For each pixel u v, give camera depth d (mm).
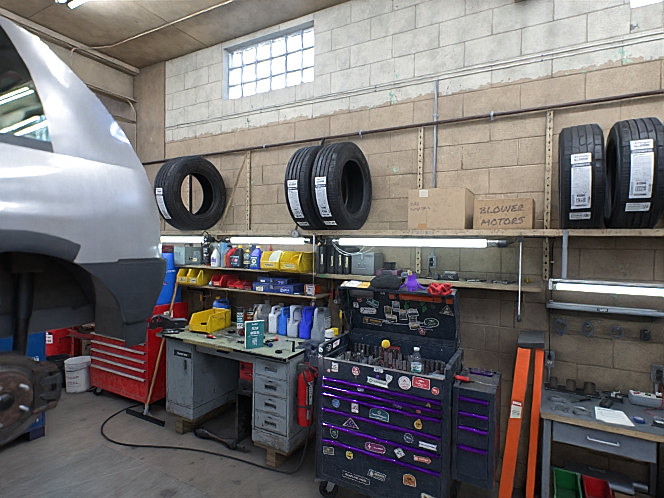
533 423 2287
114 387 4127
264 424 3009
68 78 1346
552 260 2659
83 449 3237
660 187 1881
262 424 3017
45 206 1143
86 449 3238
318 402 2617
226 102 4136
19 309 1301
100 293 1483
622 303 2481
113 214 1330
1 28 1277
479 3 2878
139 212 1422
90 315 1574
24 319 1312
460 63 2951
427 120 3080
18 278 1306
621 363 2488
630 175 1925
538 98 2697
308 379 2888
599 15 2519
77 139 1281
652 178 1884
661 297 2385
